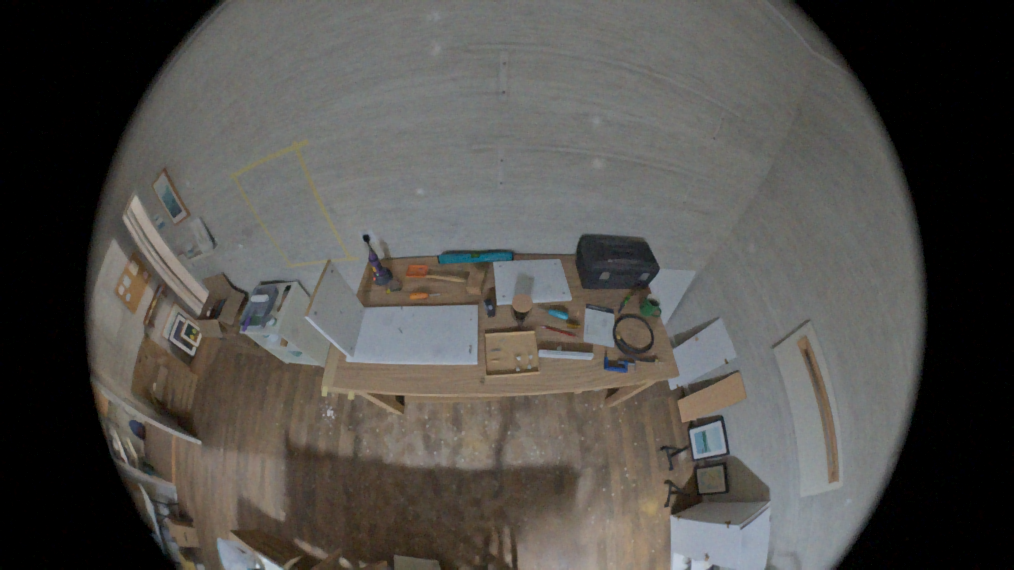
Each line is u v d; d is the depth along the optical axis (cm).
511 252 132.2
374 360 100.4
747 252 109.3
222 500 83.1
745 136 67.7
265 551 60.6
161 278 101.1
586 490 134.7
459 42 52.3
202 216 78.0
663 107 68.5
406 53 52.8
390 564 98.7
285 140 67.3
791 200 68.4
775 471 67.9
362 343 104.3
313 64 45.1
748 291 111.1
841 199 34.4
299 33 31.0
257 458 120.5
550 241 133.5
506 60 59.2
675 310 189.7
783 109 44.9
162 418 74.3
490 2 40.0
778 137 59.5
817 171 44.5
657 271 115.0
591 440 153.6
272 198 89.0
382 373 99.3
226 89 31.6
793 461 57.6
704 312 153.8
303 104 57.5
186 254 94.9
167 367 104.6
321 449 137.7
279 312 128.4
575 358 105.7
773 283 90.9
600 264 112.5
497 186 104.3
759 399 96.0
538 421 161.2
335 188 94.4
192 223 75.8
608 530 117.7
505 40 52.7
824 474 31.7
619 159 91.8
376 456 141.3
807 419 56.5
